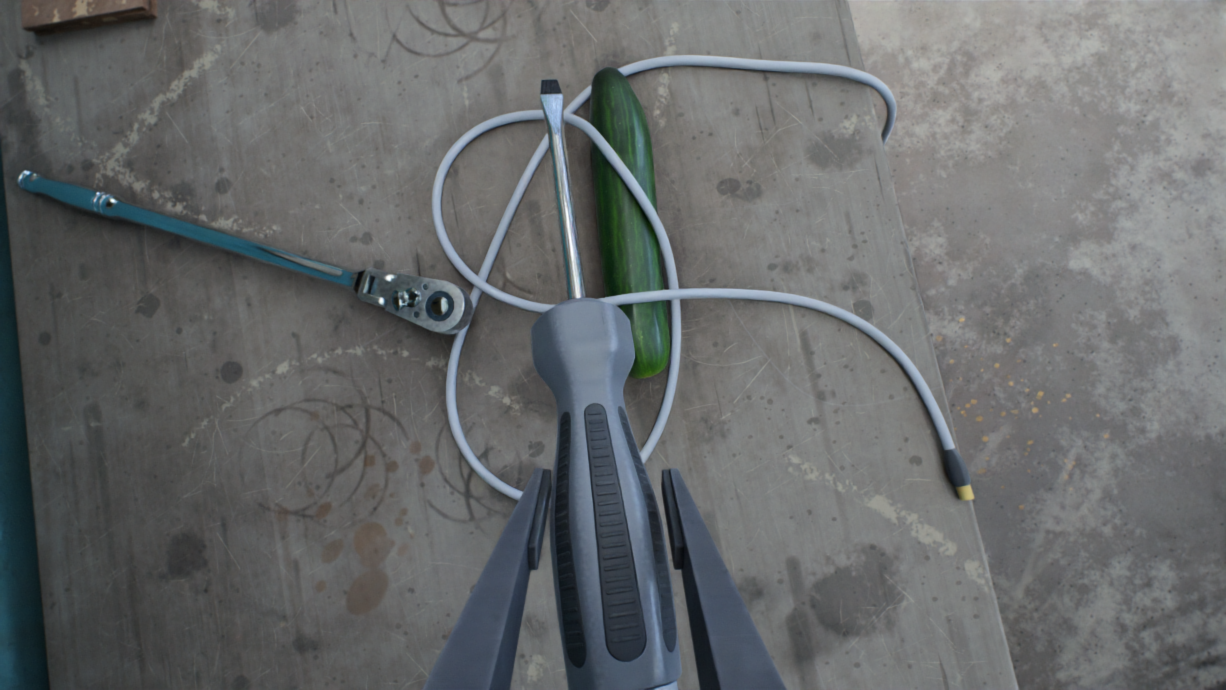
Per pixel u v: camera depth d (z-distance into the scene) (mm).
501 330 371
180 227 378
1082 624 1090
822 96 363
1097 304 1132
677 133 370
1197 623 1071
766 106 366
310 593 370
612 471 138
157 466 387
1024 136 1172
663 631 126
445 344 374
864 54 1217
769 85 367
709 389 355
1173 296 1120
